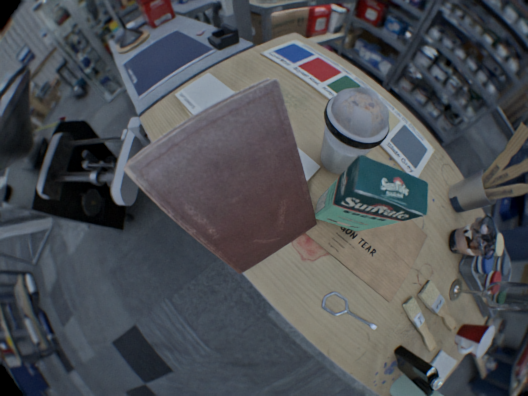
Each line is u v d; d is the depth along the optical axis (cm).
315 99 39.8
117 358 86.7
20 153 22.8
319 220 32.1
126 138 43.0
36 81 157.4
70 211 54.2
